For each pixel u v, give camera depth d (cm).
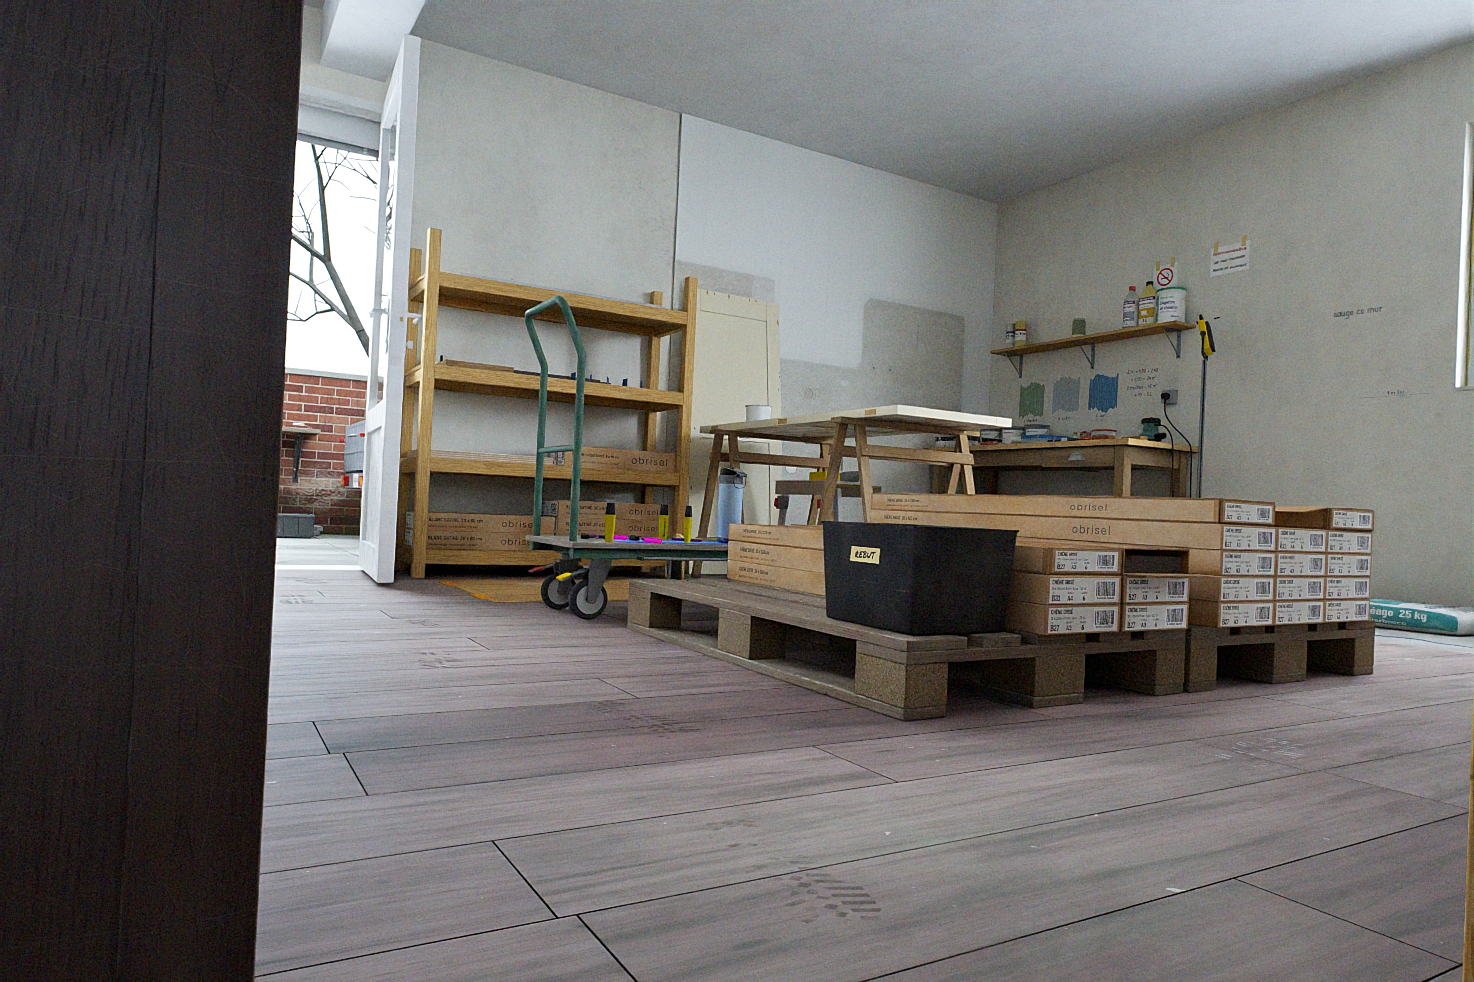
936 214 599.7
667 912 82.5
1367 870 100.9
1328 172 443.8
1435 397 401.4
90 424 40.8
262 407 43.6
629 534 453.1
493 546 419.1
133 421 41.7
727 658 216.5
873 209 573.4
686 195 507.2
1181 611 200.1
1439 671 256.7
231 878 43.2
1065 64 432.7
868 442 574.3
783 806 113.5
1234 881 95.9
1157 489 514.6
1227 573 207.9
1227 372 482.7
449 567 446.4
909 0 385.1
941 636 170.1
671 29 417.5
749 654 208.5
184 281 41.9
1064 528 243.2
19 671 39.7
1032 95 465.7
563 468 428.6
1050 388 581.9
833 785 123.1
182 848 42.2
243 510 43.2
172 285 41.7
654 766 128.2
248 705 43.5
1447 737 171.0
